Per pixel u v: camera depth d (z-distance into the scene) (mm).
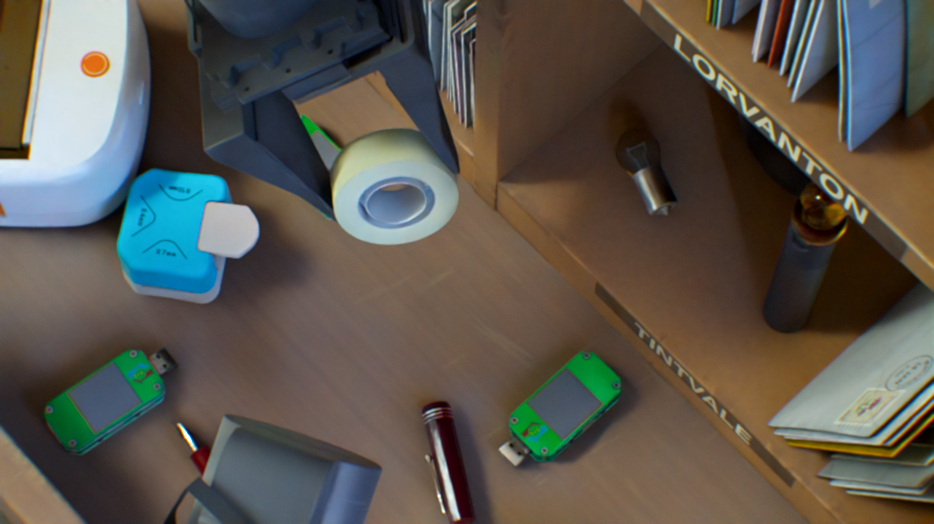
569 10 1094
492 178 1203
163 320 1218
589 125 1216
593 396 1190
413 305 1221
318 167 1042
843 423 1084
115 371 1195
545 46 1107
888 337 1139
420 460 1189
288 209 1241
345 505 781
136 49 1206
